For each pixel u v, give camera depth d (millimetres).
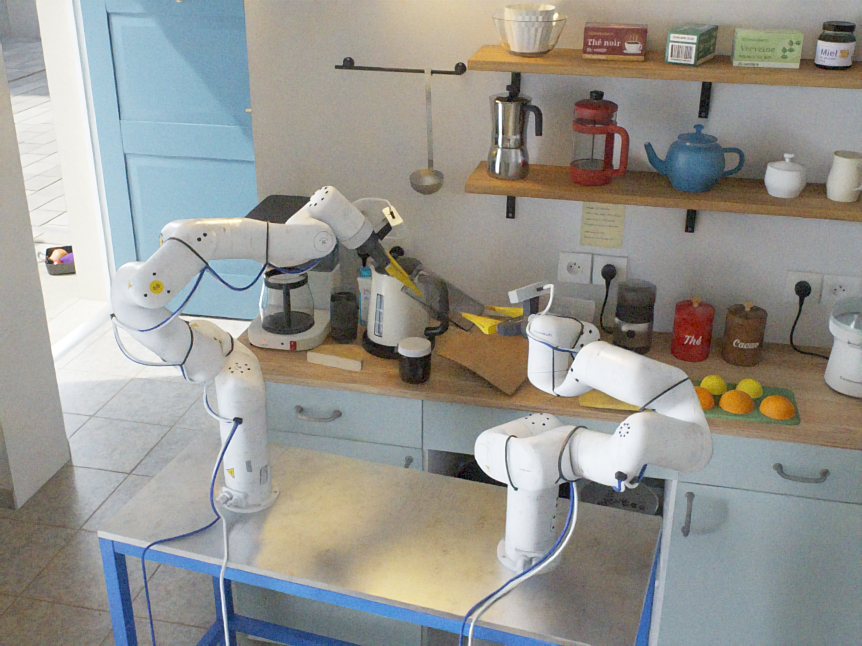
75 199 4786
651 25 2331
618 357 1719
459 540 2038
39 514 3374
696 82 2359
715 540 2319
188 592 3021
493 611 1847
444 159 2572
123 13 4276
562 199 2331
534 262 2630
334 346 2472
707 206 2262
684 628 2436
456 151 2556
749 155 2399
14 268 3249
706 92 2335
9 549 3203
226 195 4523
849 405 2275
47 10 4430
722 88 2352
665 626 2446
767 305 2537
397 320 2442
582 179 2348
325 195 2086
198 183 4525
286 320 2436
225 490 2130
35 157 7351
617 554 2000
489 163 2402
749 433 2180
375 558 1984
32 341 3385
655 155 2313
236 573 1983
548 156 2509
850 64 2158
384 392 2345
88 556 3173
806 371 2425
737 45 2174
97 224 4763
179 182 4541
